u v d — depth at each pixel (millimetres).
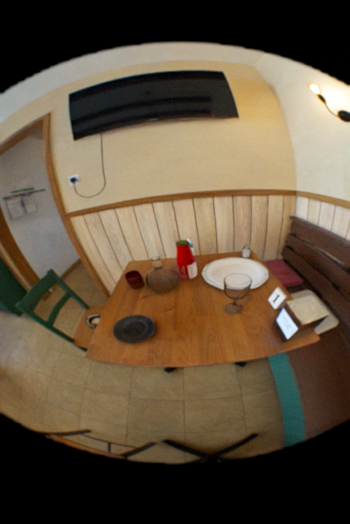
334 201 587
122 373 776
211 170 864
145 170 860
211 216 1048
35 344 925
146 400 553
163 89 402
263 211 1019
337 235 626
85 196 939
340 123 224
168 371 782
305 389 267
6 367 502
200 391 617
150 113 551
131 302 610
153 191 945
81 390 562
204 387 647
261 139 707
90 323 745
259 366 734
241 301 549
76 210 994
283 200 964
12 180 1094
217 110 535
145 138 727
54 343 987
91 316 749
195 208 1016
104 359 352
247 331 418
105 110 491
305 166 707
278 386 478
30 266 1491
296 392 307
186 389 643
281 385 456
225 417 371
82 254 1202
